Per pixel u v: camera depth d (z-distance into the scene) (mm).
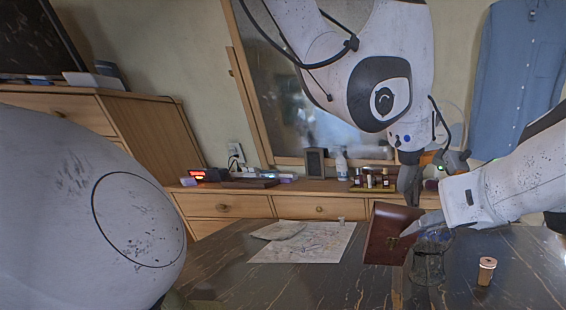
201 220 1366
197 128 1522
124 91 1140
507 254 950
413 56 331
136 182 120
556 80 1312
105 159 111
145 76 1376
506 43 1215
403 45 317
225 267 797
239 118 1494
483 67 1261
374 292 699
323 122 1452
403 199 1305
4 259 87
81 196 99
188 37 1286
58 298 101
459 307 651
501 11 1160
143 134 1232
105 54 1321
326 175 1688
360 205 1321
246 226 1128
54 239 94
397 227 505
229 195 1285
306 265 825
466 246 1005
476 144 1486
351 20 1207
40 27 1103
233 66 1293
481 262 703
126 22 1252
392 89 327
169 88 1407
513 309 651
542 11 1152
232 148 1545
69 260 98
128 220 113
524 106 1365
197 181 1382
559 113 273
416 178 532
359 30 1227
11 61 1175
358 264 842
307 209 1332
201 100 1441
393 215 478
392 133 428
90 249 103
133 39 1289
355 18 1203
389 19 300
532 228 1227
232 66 1293
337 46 316
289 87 1355
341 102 329
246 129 1527
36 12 1075
